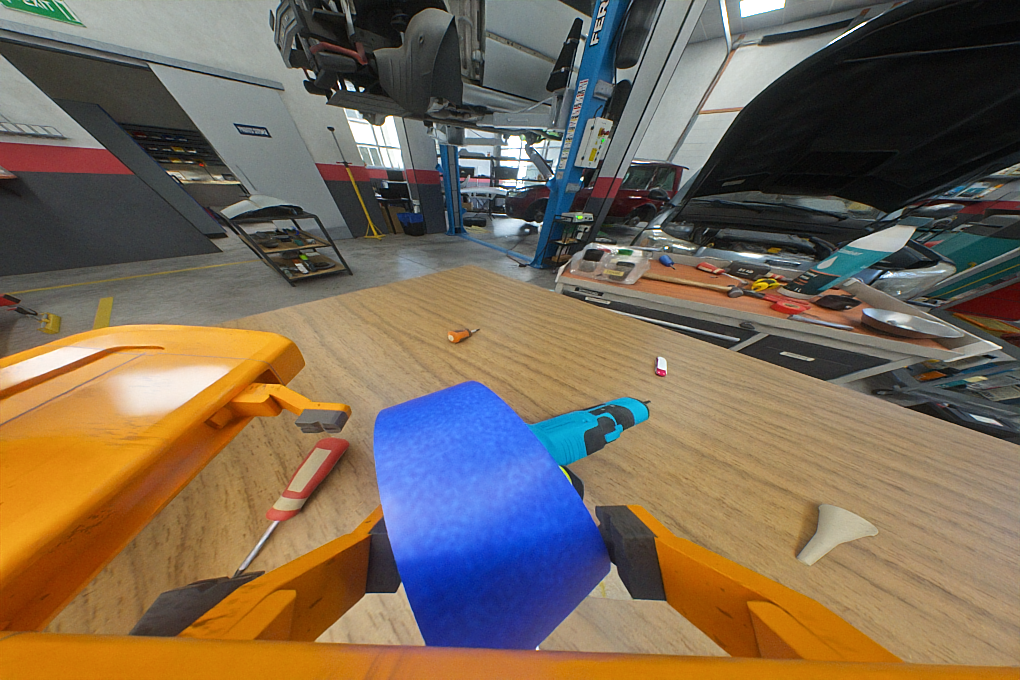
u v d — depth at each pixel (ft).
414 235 14.790
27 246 7.368
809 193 5.223
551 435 0.781
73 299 6.422
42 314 5.468
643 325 1.842
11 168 6.496
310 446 0.920
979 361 4.407
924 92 3.338
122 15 6.200
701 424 1.089
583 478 0.866
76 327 5.378
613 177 8.183
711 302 1.994
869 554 0.718
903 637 0.585
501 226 19.440
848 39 3.051
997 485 0.913
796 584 0.656
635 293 2.123
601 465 0.909
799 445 1.020
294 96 8.977
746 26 12.683
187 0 6.612
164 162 12.592
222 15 7.074
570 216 8.261
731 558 0.696
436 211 15.018
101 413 0.235
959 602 0.641
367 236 13.798
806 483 0.887
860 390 4.791
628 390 1.249
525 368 1.358
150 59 6.717
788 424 1.111
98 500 0.192
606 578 0.579
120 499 0.226
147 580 0.608
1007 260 7.255
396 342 1.512
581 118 6.392
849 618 0.607
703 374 1.385
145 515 0.236
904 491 0.879
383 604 0.592
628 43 5.144
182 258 9.542
